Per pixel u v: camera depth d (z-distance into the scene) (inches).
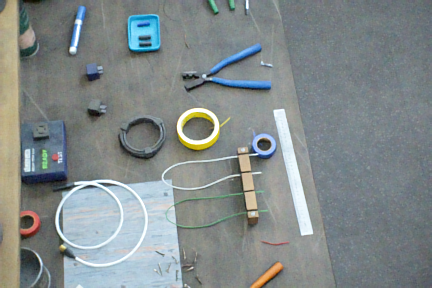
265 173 65.78
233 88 69.88
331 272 61.60
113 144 67.13
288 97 69.41
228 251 62.43
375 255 97.97
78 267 61.73
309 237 63.00
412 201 101.51
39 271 61.53
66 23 73.31
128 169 65.97
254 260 62.07
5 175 46.46
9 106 48.75
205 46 72.09
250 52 71.08
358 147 105.33
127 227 63.34
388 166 103.95
